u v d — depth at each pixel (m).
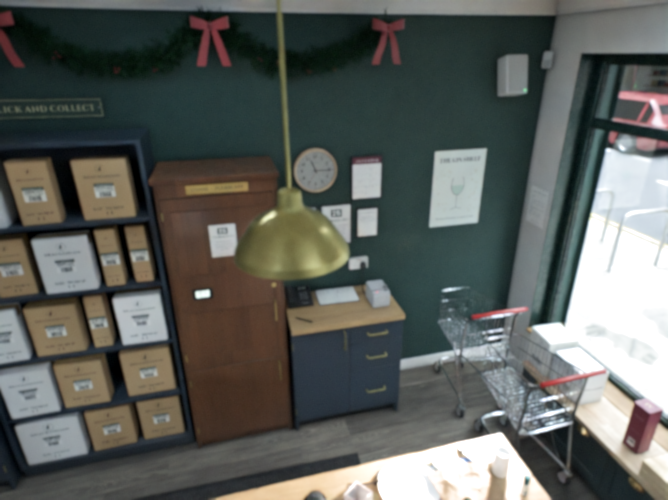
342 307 3.305
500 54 3.189
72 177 2.771
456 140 3.360
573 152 3.285
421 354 4.094
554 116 3.295
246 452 3.259
